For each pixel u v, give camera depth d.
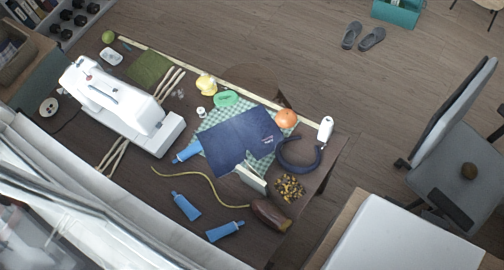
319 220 1.931
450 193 1.468
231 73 1.793
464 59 2.244
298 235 1.909
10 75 1.437
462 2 2.449
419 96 2.161
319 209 1.953
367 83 2.220
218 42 2.423
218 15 2.520
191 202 1.266
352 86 2.219
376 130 2.098
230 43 2.411
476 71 1.140
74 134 1.408
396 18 2.313
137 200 1.044
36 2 2.099
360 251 1.000
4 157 1.144
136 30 2.537
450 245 0.977
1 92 1.468
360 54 2.306
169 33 2.493
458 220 1.225
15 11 1.897
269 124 1.352
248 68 1.797
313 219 1.935
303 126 1.342
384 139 2.074
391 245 0.997
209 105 1.404
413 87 2.188
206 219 1.239
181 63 1.491
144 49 1.539
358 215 1.068
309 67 2.293
